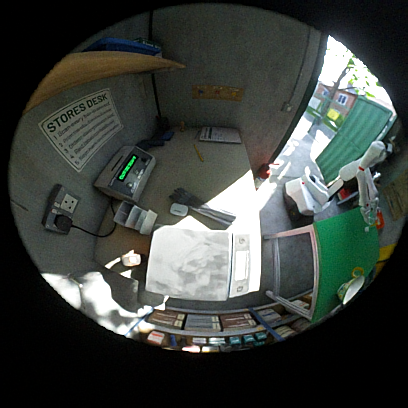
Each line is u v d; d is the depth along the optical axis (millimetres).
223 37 211
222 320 315
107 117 292
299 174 1758
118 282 264
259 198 1420
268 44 206
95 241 254
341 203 1330
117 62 88
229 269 222
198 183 460
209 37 215
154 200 398
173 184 450
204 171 502
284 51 218
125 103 359
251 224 357
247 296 609
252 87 504
